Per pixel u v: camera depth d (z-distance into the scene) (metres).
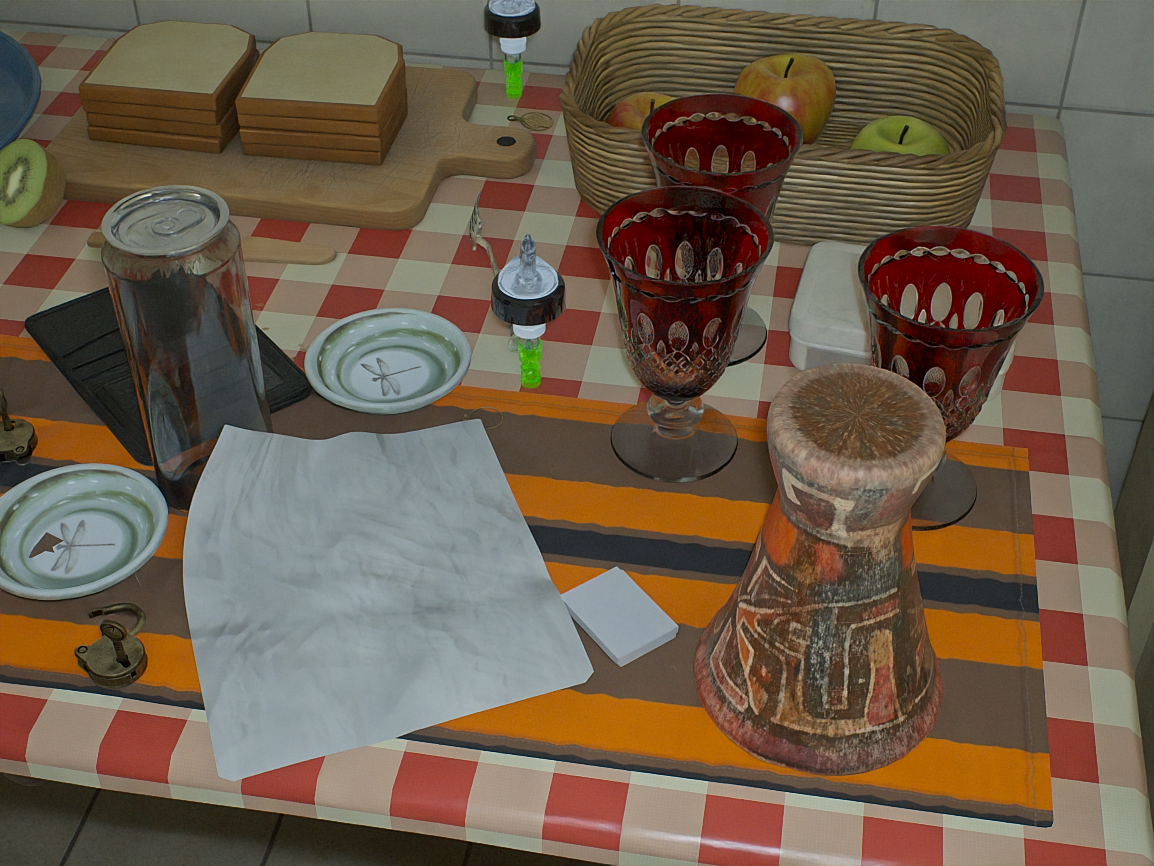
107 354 0.919
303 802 0.695
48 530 0.798
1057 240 1.020
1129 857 0.662
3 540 0.786
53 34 1.244
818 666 0.668
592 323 0.950
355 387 0.887
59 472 0.811
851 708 0.677
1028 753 0.703
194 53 1.088
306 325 0.949
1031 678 0.736
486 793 0.687
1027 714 0.719
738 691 0.698
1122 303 1.285
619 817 0.678
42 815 1.579
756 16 1.100
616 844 0.674
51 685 0.732
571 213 1.044
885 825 0.675
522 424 0.877
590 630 0.750
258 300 0.968
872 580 0.648
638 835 0.674
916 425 0.622
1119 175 1.209
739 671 0.696
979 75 1.062
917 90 1.107
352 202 1.022
